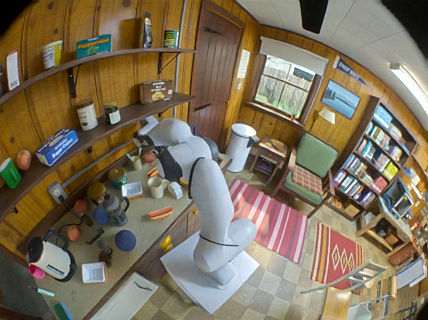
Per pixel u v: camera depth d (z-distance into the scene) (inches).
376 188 55.42
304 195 69.60
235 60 57.06
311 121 73.68
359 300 37.02
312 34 37.38
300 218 75.97
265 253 60.92
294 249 62.56
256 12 36.59
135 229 26.64
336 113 61.31
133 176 35.75
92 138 19.21
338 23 15.79
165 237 27.68
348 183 67.97
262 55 65.44
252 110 91.41
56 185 20.35
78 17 7.55
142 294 32.73
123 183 32.04
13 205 8.72
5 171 7.80
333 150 66.72
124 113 25.92
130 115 25.35
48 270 12.41
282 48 55.81
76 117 20.21
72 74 14.56
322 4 10.10
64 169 22.19
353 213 74.04
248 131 78.28
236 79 68.77
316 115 68.98
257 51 64.77
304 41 46.95
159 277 42.18
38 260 10.75
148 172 35.73
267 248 62.70
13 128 8.95
